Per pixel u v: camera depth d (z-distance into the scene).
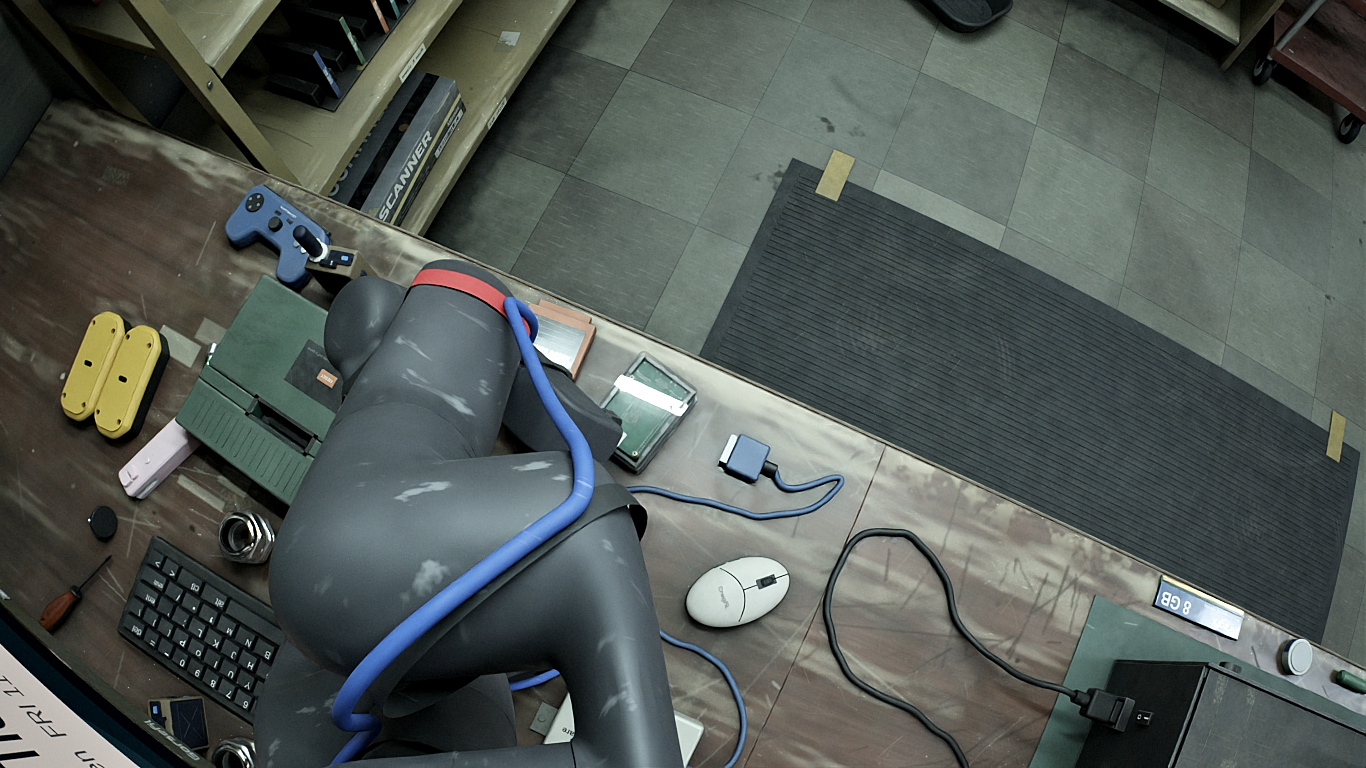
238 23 0.881
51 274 0.922
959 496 0.838
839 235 1.723
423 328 0.434
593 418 0.651
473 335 0.445
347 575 0.273
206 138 1.252
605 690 0.268
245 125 0.976
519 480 0.299
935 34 1.867
